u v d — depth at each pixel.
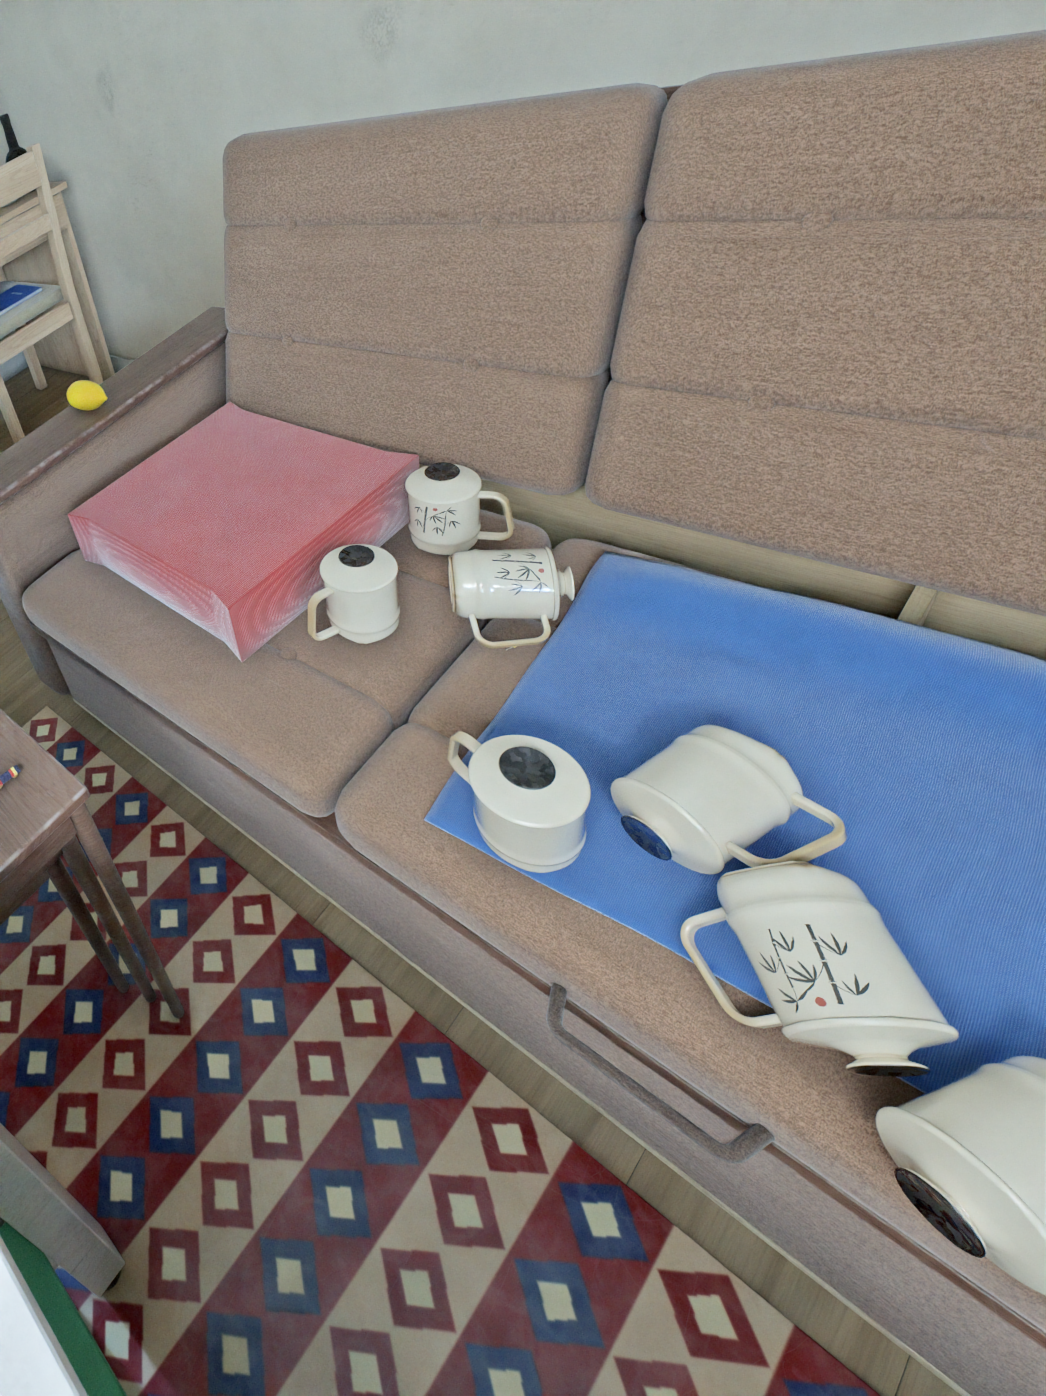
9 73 2.329
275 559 1.026
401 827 0.799
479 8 1.297
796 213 0.772
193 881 1.212
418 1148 0.878
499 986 0.834
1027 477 0.706
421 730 0.879
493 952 0.763
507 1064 0.914
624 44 1.178
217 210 1.998
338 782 0.882
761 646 0.809
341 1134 0.911
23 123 2.413
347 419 1.289
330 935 1.089
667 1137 0.744
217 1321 0.824
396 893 0.901
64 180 2.415
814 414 0.814
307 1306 0.810
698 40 1.111
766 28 1.052
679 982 0.624
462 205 1.024
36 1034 1.112
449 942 0.867
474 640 0.960
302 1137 0.921
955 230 0.692
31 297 2.461
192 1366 0.804
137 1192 0.932
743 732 0.756
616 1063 0.740
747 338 0.833
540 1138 0.851
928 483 0.759
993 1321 0.547
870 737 0.715
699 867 0.651
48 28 2.098
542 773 0.668
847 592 1.087
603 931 0.668
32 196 2.343
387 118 1.086
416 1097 0.914
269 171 1.247
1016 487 0.714
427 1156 0.871
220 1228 0.881
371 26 1.448
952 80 0.664
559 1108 0.869
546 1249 0.786
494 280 1.024
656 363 0.908
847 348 0.773
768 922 0.568
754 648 0.811
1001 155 0.656
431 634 0.976
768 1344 0.696
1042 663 0.700
